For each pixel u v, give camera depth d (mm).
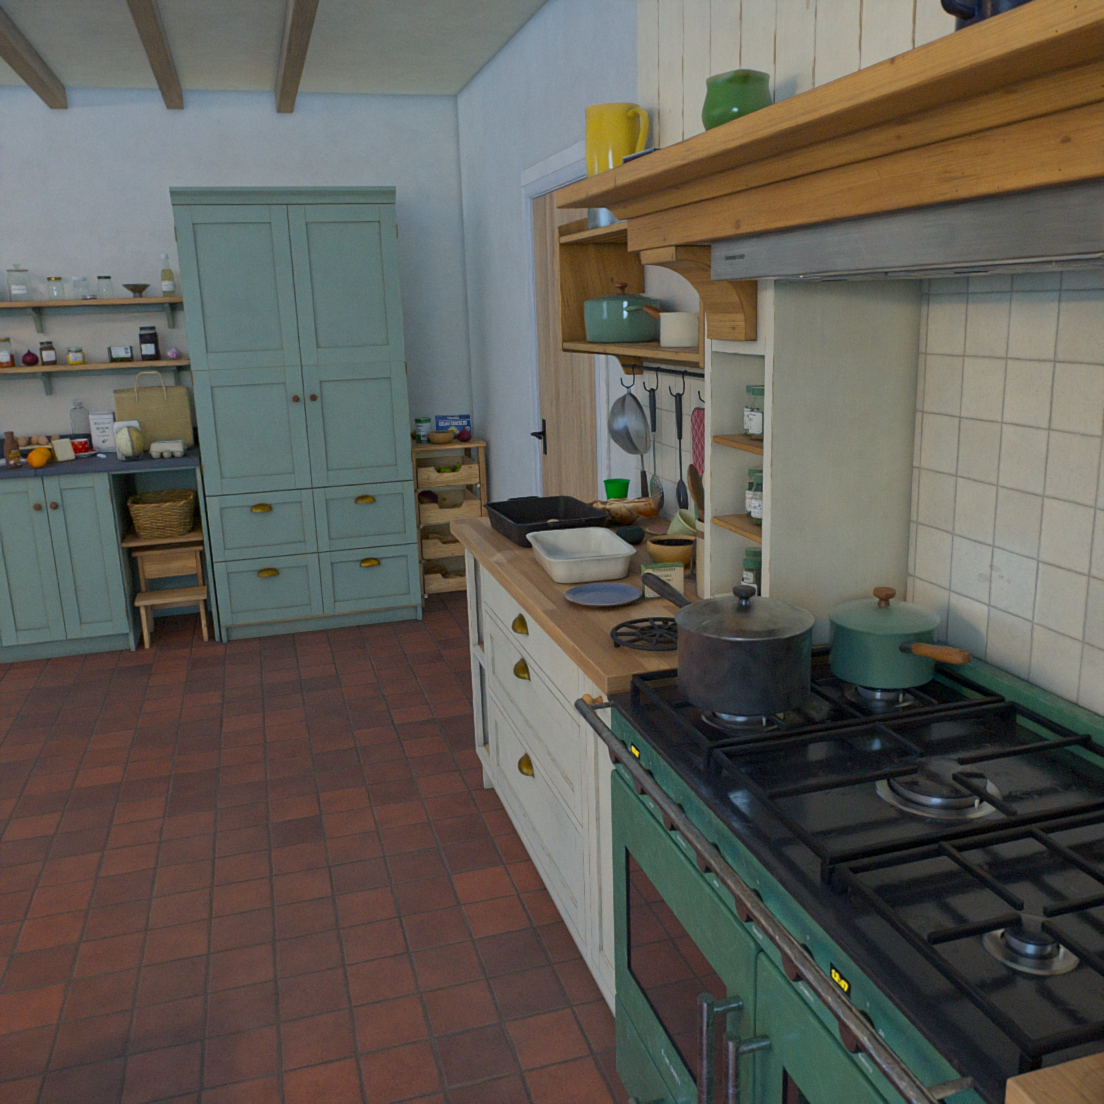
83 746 3810
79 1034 2274
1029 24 759
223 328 4634
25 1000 2394
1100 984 1007
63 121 4823
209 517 4790
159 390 4936
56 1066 2179
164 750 3750
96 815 3276
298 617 5037
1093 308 1447
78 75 4575
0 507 4567
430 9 3750
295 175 5159
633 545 2747
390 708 4072
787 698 1579
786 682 1572
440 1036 2229
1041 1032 945
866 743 1564
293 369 4752
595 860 2113
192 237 4509
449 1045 2201
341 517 4973
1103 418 1449
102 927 2671
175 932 2639
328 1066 2152
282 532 4909
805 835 1235
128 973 2480
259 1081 2116
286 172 5145
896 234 1203
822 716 1670
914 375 1845
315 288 4709
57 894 2832
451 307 5523
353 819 3193
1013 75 861
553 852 2489
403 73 4753
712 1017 1350
